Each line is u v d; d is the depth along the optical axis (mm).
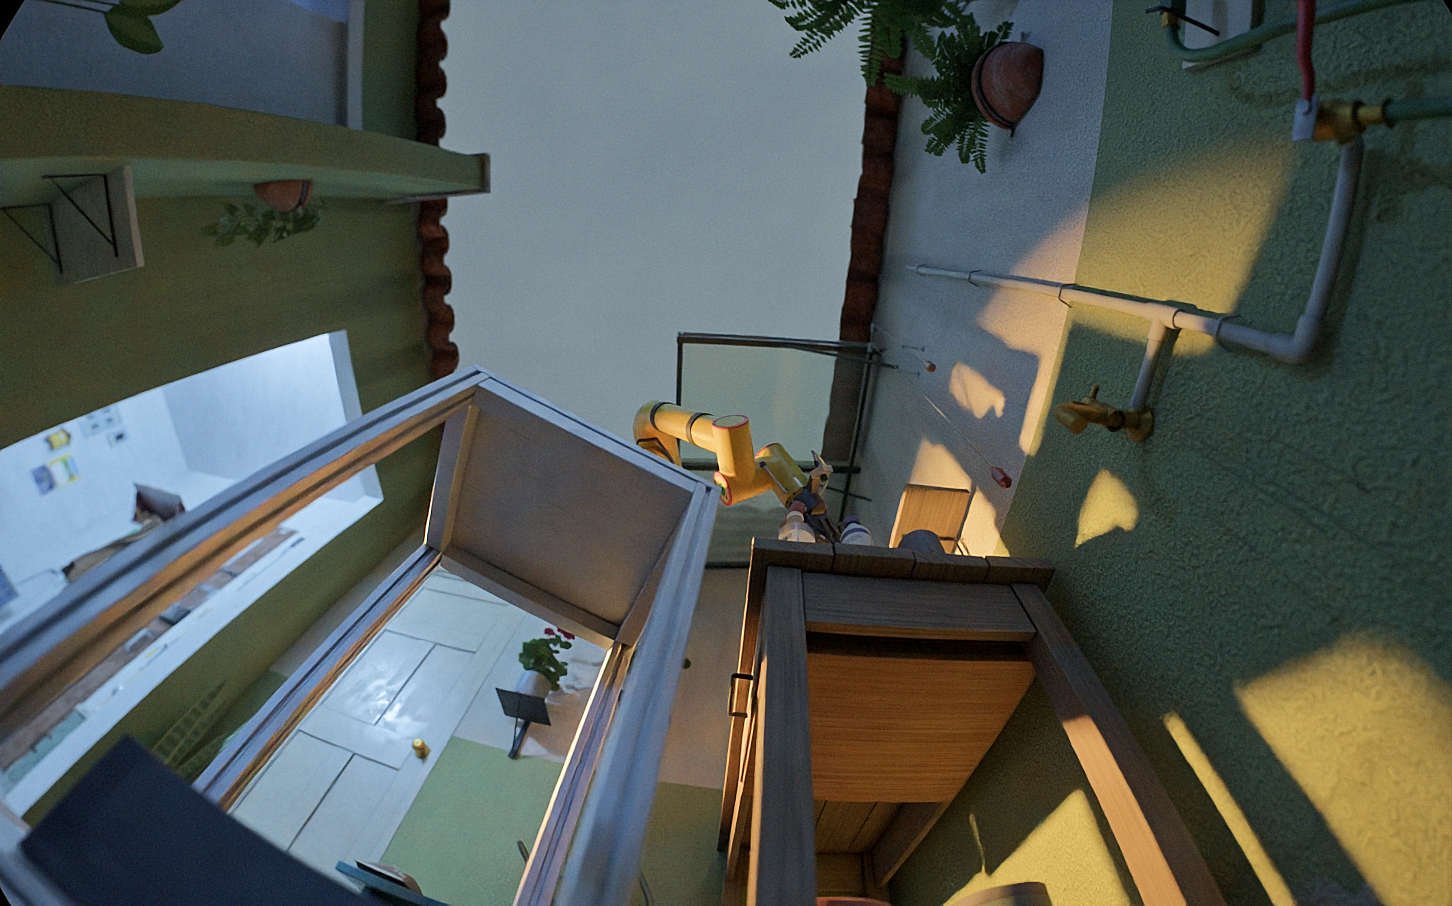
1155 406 539
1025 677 660
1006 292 1000
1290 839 238
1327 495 284
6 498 1439
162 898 126
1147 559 531
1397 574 208
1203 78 386
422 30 1836
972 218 1188
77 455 1962
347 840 1110
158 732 1014
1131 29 491
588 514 770
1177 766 403
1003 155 985
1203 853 325
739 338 2112
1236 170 370
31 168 377
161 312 1041
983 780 838
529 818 1294
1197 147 423
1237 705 347
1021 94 817
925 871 973
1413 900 114
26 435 646
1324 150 254
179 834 156
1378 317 230
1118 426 563
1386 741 185
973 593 720
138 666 1335
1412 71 146
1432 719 153
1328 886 184
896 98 1915
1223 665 378
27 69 404
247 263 1352
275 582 1644
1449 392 171
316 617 1881
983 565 733
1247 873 265
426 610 2163
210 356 1266
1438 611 168
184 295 1116
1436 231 165
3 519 1416
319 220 1352
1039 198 839
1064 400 766
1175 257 490
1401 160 181
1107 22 541
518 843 1076
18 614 1243
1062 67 696
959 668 657
